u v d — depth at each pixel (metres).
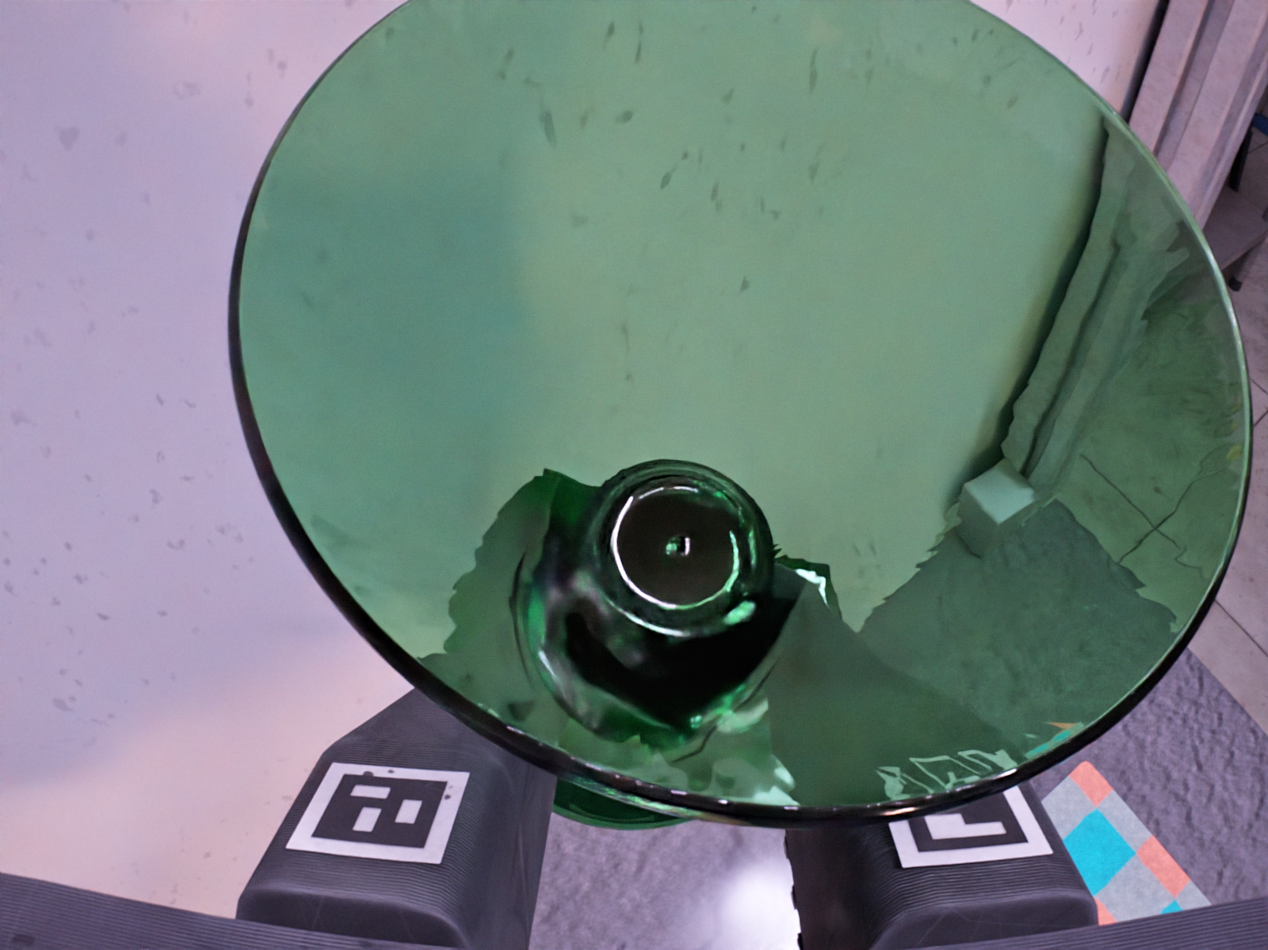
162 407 0.183
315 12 0.145
